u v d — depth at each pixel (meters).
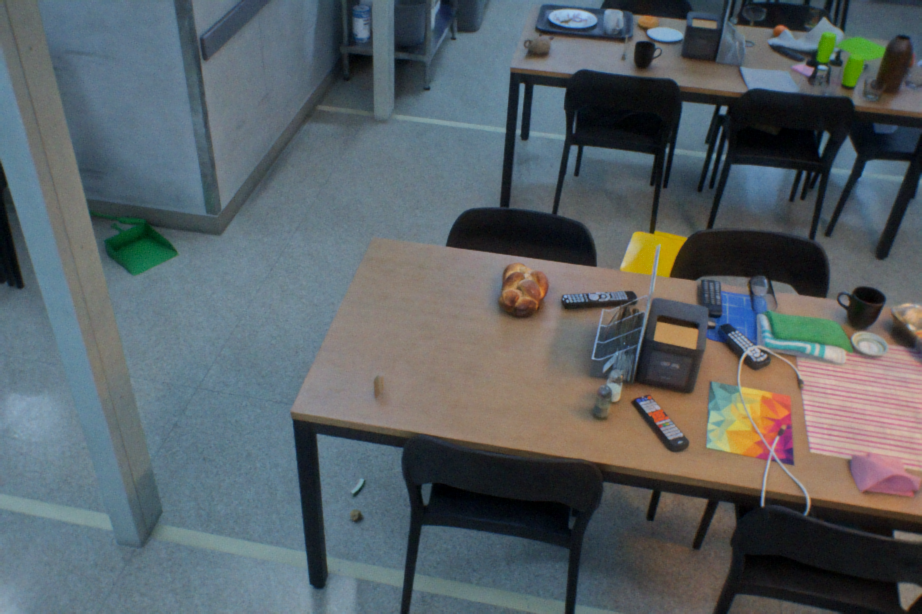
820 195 3.998
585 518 2.243
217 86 3.880
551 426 2.225
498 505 2.382
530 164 4.769
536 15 4.449
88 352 2.298
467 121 5.138
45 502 2.904
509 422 2.231
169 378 3.381
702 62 4.056
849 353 2.483
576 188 4.589
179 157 3.926
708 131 4.975
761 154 3.980
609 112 4.268
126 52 3.668
